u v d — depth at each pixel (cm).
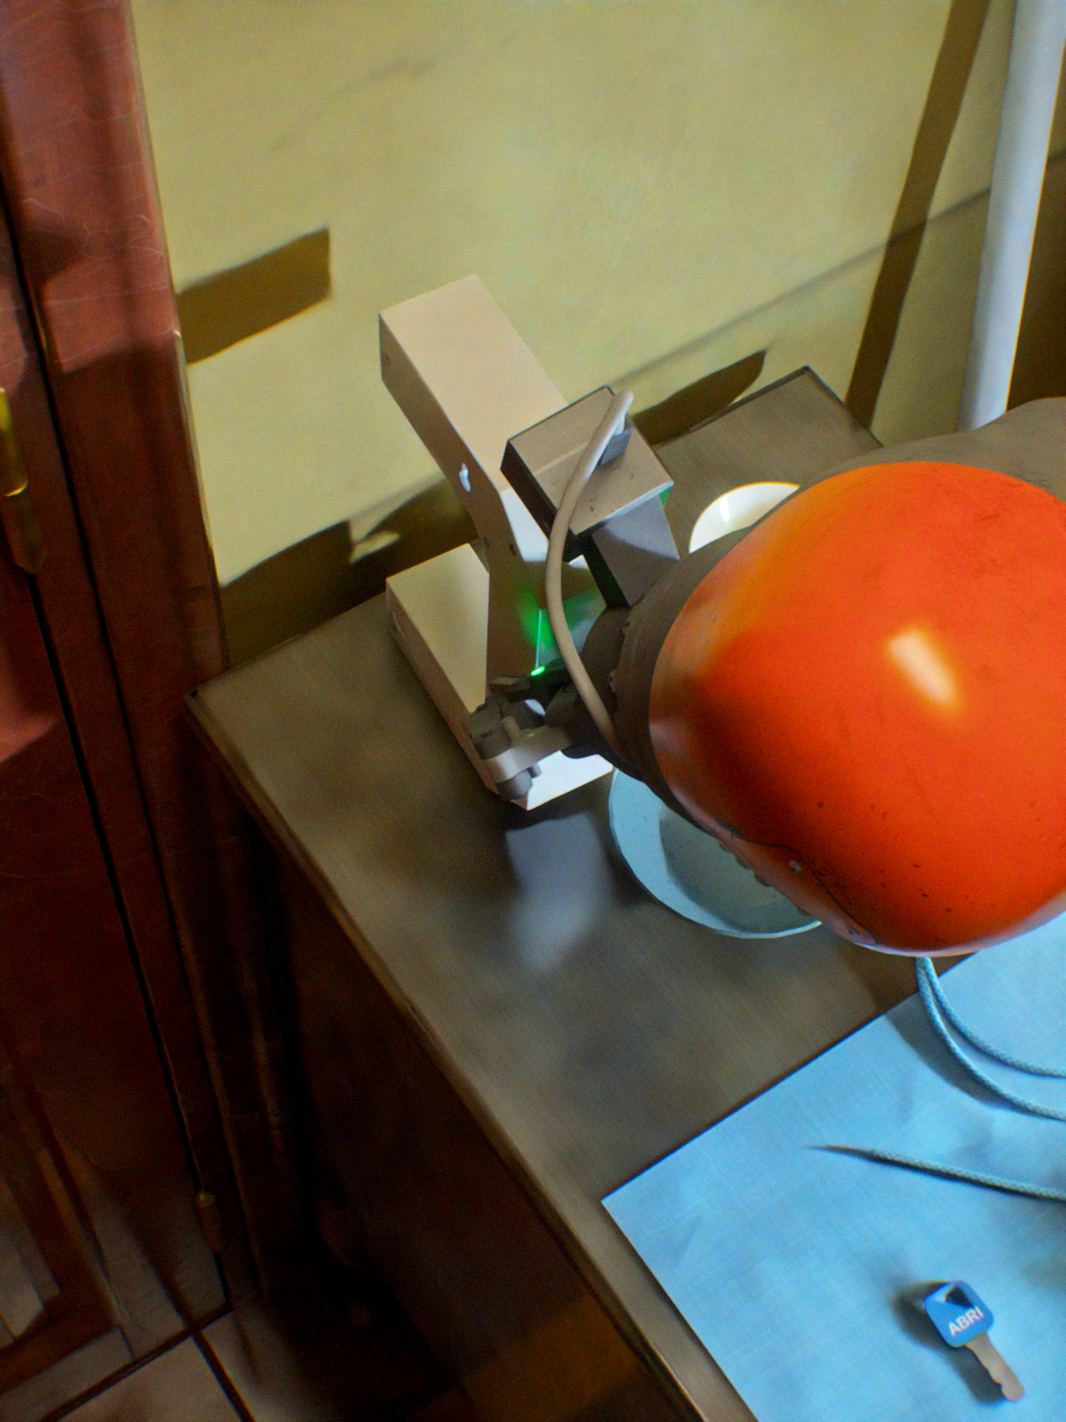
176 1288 170.4
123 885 116.5
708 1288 88.6
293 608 106.6
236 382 91.0
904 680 53.8
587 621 84.9
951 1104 92.9
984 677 54.0
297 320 90.3
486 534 84.4
